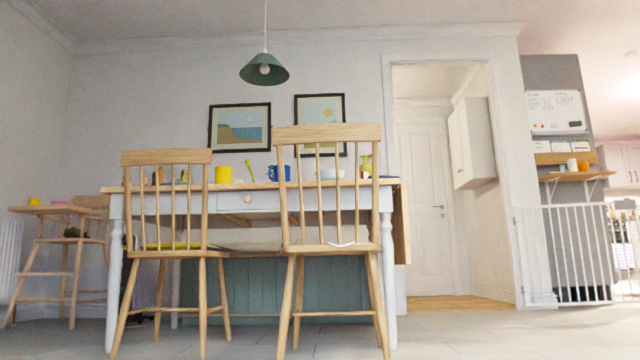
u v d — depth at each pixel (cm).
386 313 172.7
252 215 210.1
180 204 186.9
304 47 341.1
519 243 291.3
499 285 364.0
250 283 260.8
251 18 319.6
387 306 172.6
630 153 629.7
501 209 355.8
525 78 337.8
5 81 271.3
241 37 341.8
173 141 327.3
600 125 593.8
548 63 340.0
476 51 332.1
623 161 628.4
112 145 328.7
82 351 177.8
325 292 257.7
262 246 289.3
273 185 182.1
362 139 149.9
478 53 331.6
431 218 458.9
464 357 153.8
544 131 325.4
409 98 482.5
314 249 148.7
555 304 278.3
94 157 327.1
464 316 271.3
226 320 203.8
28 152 292.4
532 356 150.1
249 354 170.5
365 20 326.2
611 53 382.0
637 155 629.6
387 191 182.2
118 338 165.1
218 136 325.5
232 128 326.5
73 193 321.1
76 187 322.1
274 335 217.0
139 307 282.0
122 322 167.6
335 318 256.2
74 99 339.5
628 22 330.1
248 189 185.4
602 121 576.3
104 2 292.6
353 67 335.2
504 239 350.9
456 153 414.9
